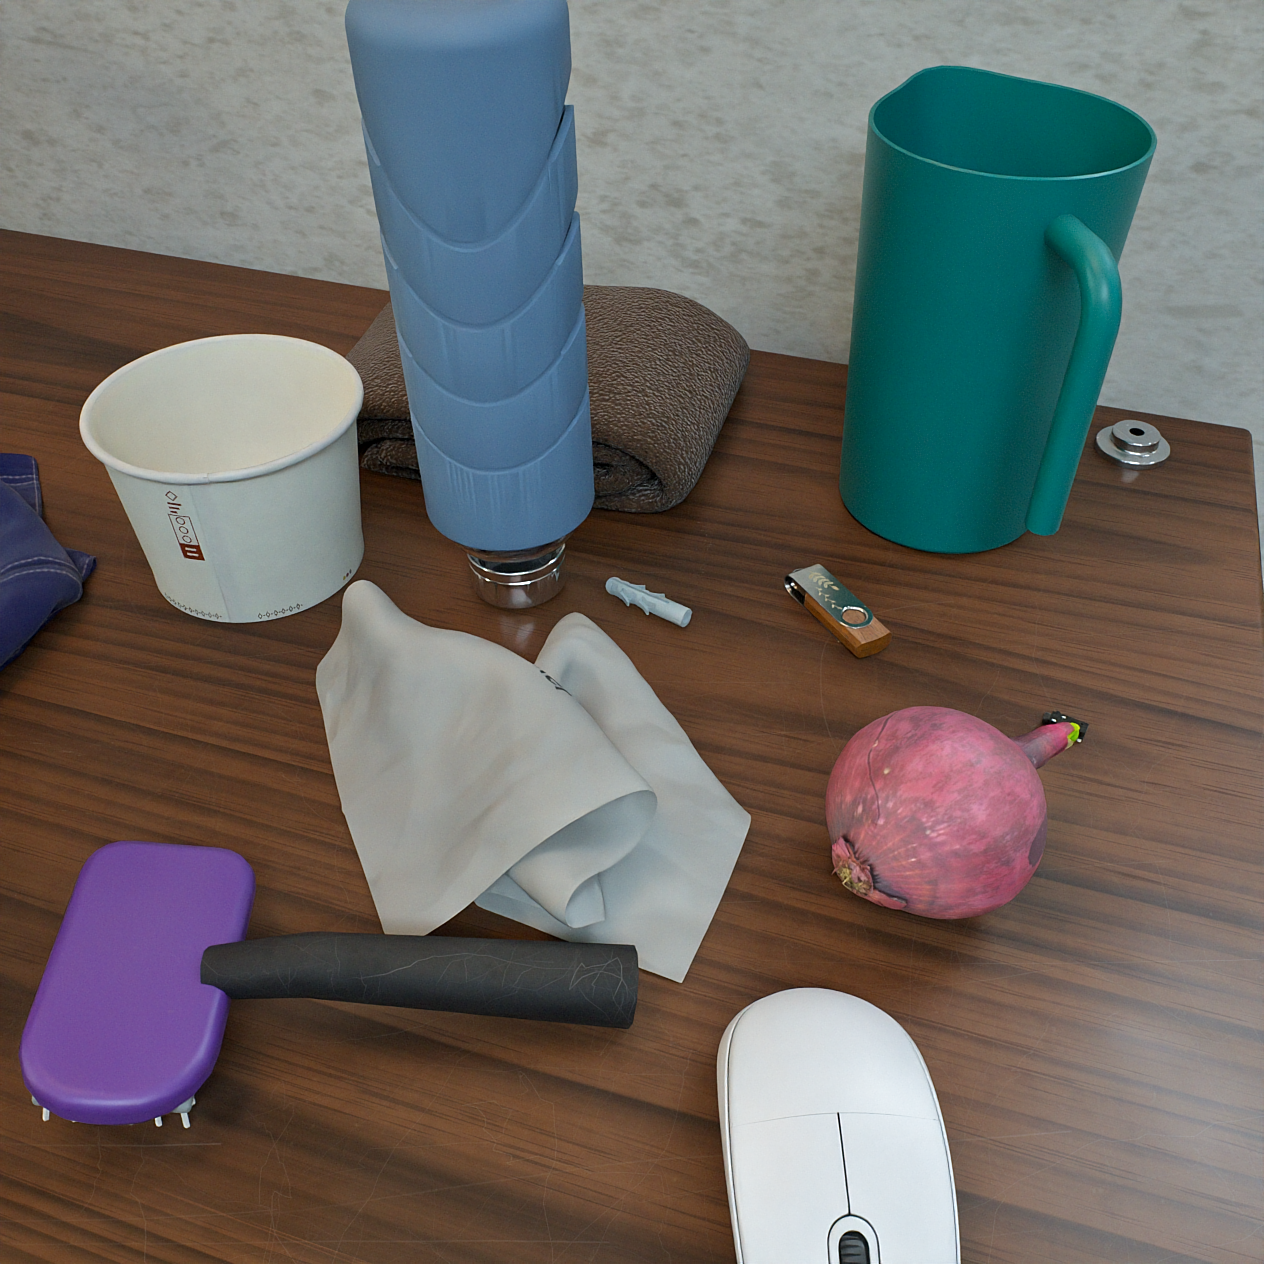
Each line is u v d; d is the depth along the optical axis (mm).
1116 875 454
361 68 404
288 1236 357
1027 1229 360
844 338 736
